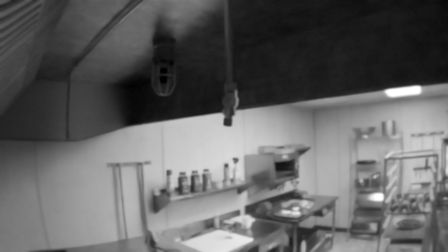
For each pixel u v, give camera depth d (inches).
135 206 86.94
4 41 20.18
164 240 57.51
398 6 31.19
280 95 48.76
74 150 72.97
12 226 52.99
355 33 38.41
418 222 72.35
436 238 18.85
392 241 89.08
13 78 37.17
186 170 104.98
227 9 20.24
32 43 30.47
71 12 31.73
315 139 193.17
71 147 72.29
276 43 49.44
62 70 58.68
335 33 40.97
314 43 43.85
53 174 66.76
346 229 170.66
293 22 41.73
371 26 36.28
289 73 47.45
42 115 63.87
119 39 45.15
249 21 41.52
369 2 32.10
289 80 47.45
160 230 93.20
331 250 143.62
